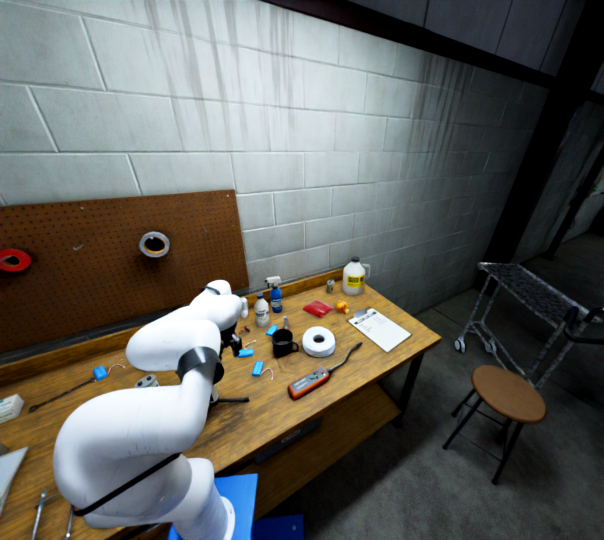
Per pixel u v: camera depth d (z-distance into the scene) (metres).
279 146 1.205
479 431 1.657
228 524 0.612
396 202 1.827
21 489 0.701
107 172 0.916
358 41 1.189
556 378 2.044
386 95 1.397
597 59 2.008
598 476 1.434
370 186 1.625
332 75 1.193
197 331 0.388
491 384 1.322
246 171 1.174
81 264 0.973
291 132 1.206
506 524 1.248
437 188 2.016
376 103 1.385
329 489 1.370
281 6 0.977
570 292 3.269
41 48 0.724
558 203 3.777
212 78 0.959
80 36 0.752
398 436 1.624
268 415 0.899
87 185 0.902
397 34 1.272
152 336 0.378
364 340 1.252
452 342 2.413
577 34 2.109
